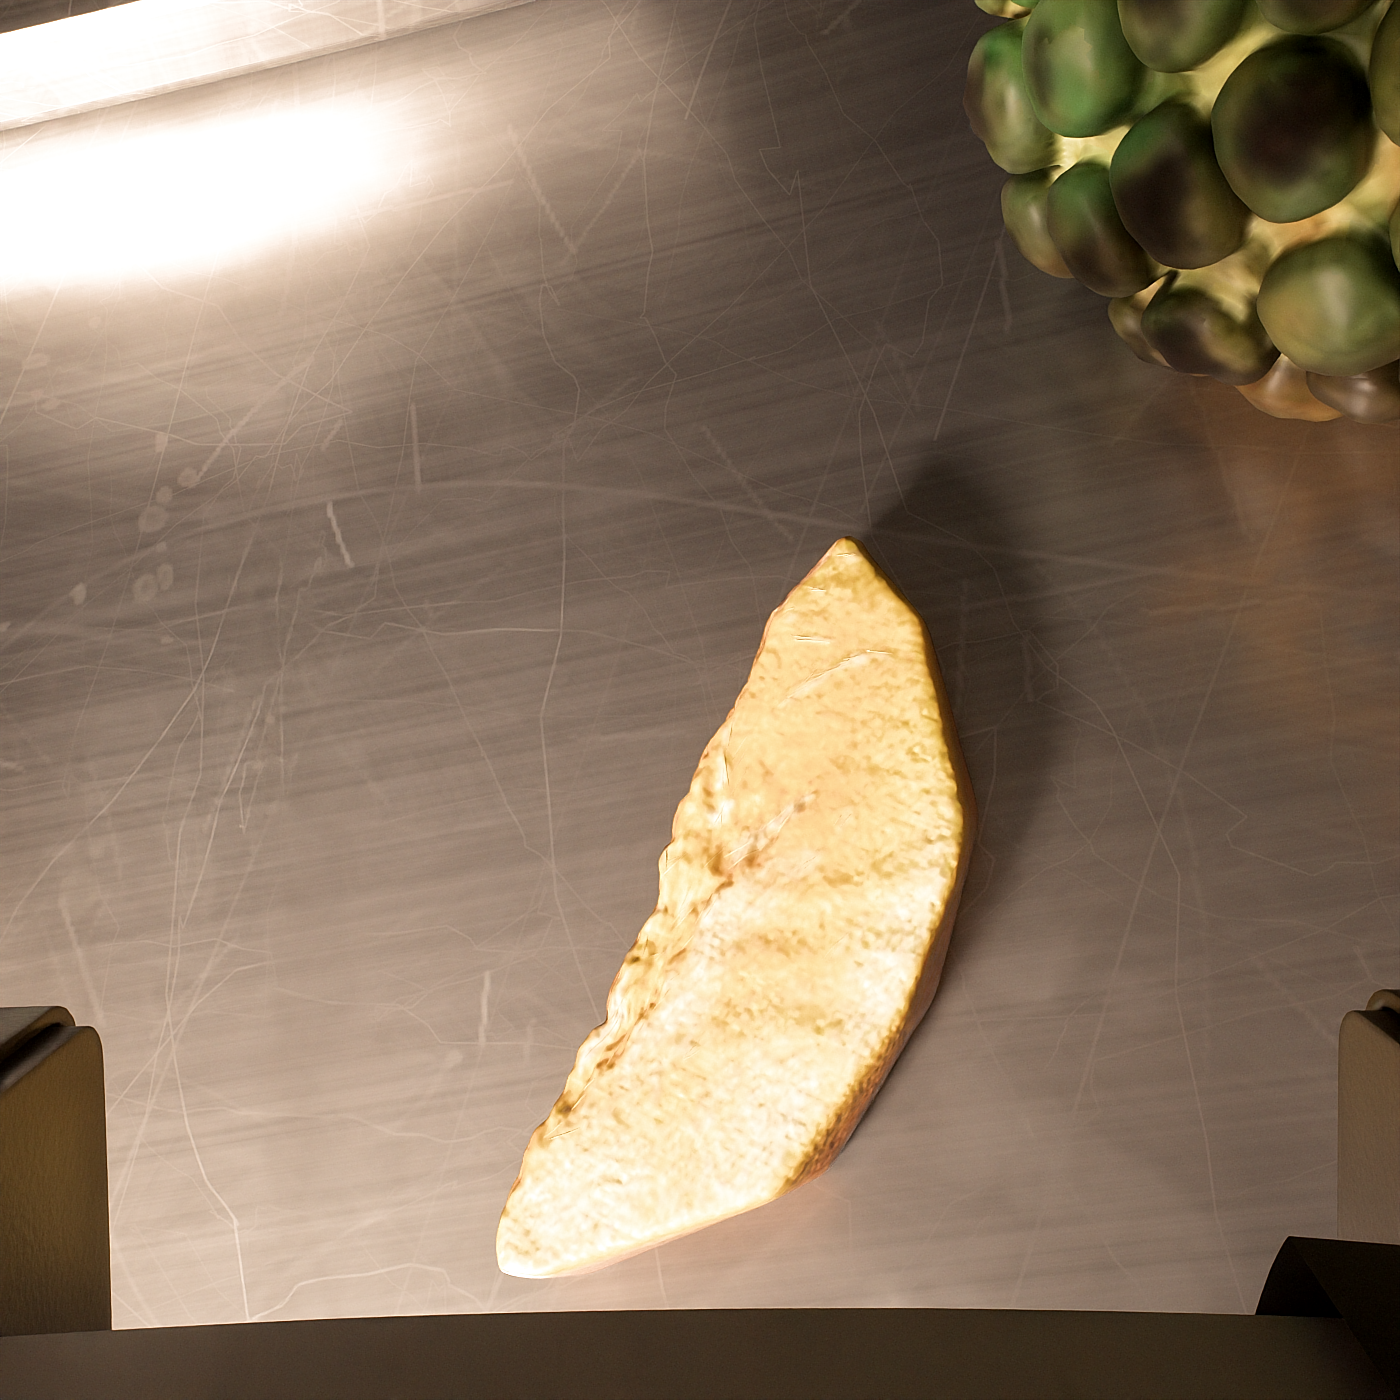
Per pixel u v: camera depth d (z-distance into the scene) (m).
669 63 0.248
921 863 0.183
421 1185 0.202
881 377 0.222
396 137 0.257
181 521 0.244
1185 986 0.186
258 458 0.245
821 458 0.220
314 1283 0.202
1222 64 0.153
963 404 0.217
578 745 0.216
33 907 0.229
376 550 0.234
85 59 0.255
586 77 0.251
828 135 0.237
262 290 0.255
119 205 0.267
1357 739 0.190
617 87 0.249
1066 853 0.195
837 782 0.189
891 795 0.187
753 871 0.188
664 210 0.240
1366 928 0.184
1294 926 0.186
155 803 0.230
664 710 0.214
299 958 0.216
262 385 0.249
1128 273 0.173
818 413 0.223
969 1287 0.182
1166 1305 0.177
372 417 0.242
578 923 0.208
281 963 0.217
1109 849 0.193
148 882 0.226
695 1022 0.184
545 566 0.226
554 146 0.249
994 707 0.203
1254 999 0.184
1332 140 0.145
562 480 0.230
